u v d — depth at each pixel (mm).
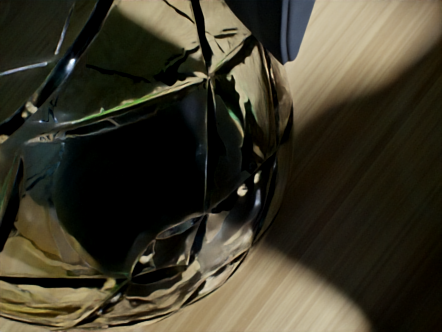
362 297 174
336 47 197
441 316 168
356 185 183
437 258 172
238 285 183
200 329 183
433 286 170
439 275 171
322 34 199
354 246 178
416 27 192
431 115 183
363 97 190
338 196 184
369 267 176
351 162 185
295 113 194
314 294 177
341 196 183
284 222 185
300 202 186
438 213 175
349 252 178
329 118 191
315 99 194
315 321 175
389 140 184
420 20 193
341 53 196
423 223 175
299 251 182
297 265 181
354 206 182
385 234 177
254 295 181
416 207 177
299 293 178
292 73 198
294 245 183
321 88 194
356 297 174
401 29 193
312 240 182
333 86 194
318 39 199
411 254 174
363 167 184
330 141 189
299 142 191
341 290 176
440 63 187
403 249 175
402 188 180
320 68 196
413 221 176
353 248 178
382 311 172
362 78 192
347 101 191
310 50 199
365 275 175
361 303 174
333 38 198
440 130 182
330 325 174
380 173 182
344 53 196
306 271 180
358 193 182
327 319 175
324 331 174
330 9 201
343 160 186
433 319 168
